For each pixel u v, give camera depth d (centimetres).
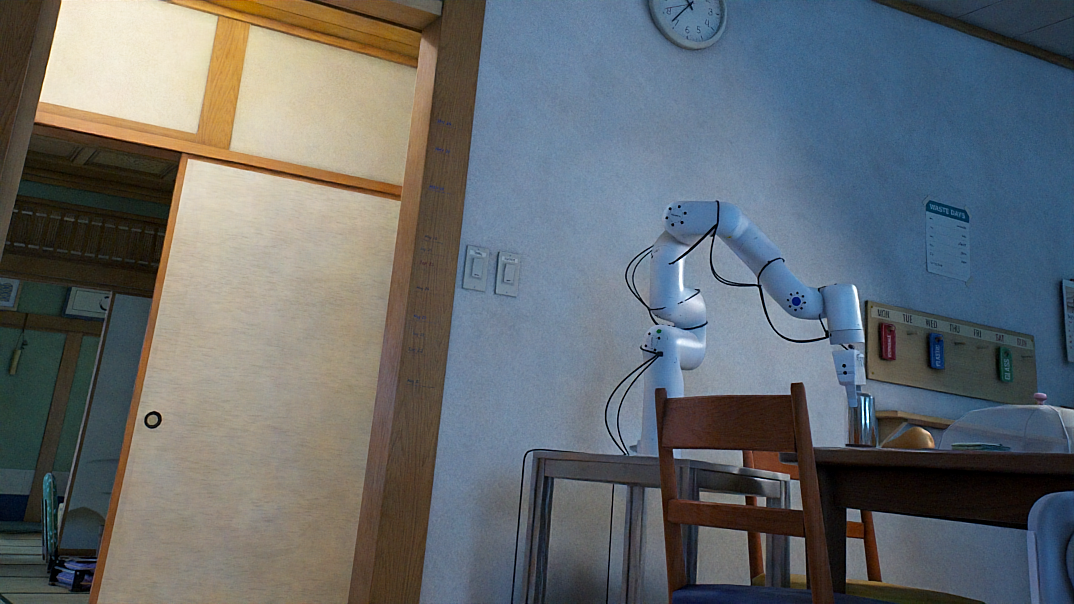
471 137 343.3
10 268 881.1
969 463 215.5
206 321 476.0
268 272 492.7
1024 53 480.1
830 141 415.9
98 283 910.2
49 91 470.1
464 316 329.3
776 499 269.3
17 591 606.9
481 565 315.8
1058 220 466.8
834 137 417.3
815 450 249.5
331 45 533.5
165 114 490.2
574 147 360.8
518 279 339.8
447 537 312.8
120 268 922.0
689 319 286.2
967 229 440.2
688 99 387.9
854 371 254.4
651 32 386.4
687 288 286.5
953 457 218.7
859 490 247.2
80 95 475.5
